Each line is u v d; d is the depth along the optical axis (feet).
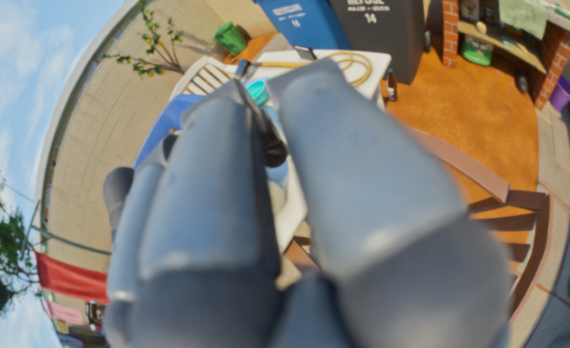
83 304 6.353
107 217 8.063
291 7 3.428
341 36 4.189
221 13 8.239
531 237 1.492
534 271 0.314
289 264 3.880
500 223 0.931
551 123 1.390
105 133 6.817
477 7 1.769
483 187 1.080
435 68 3.737
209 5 7.744
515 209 1.949
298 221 1.601
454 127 3.138
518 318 0.931
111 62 5.589
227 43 8.738
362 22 2.995
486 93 2.835
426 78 3.796
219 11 8.106
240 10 7.537
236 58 9.382
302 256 1.688
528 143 1.968
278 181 1.834
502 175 2.303
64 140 4.881
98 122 6.302
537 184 1.648
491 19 1.720
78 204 6.327
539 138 1.725
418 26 2.724
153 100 8.262
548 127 1.485
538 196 0.511
